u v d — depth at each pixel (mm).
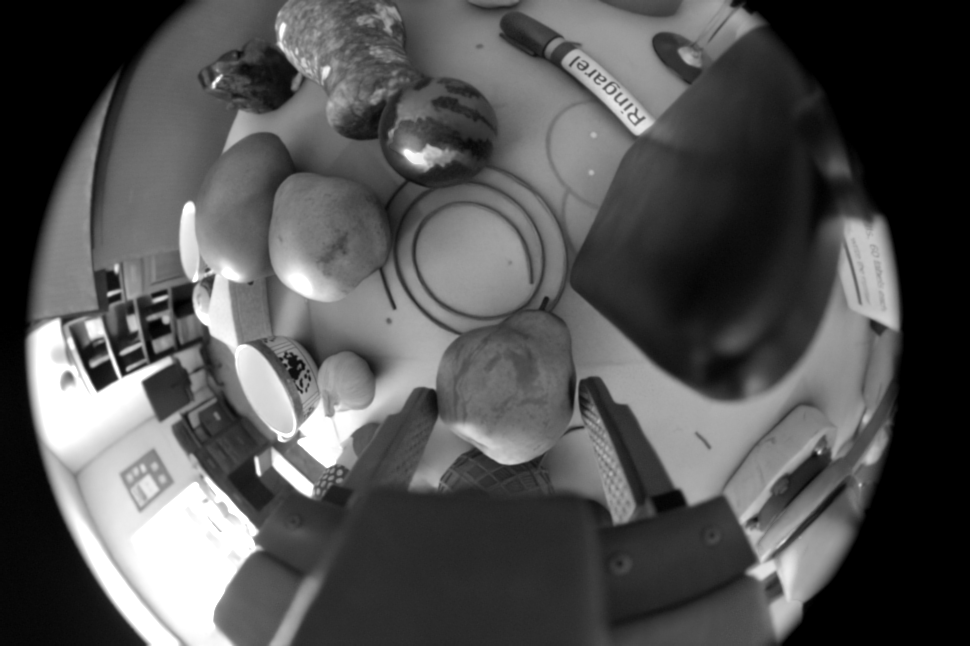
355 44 62
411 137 79
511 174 122
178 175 147
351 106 81
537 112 105
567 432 166
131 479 691
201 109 109
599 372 149
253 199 103
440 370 117
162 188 133
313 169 150
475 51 94
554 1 59
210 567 873
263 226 113
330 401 157
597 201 116
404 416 102
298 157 149
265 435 1894
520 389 98
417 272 157
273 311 211
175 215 181
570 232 127
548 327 117
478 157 93
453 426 109
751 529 91
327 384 161
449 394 109
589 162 109
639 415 151
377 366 194
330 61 67
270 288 202
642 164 61
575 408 162
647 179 53
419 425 105
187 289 1368
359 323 185
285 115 135
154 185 117
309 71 75
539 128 109
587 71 74
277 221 93
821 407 78
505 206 131
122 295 551
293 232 91
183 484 1216
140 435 1055
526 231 133
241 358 175
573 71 79
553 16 67
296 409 164
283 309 205
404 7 79
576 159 111
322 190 93
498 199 131
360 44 63
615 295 55
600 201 116
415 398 116
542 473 153
